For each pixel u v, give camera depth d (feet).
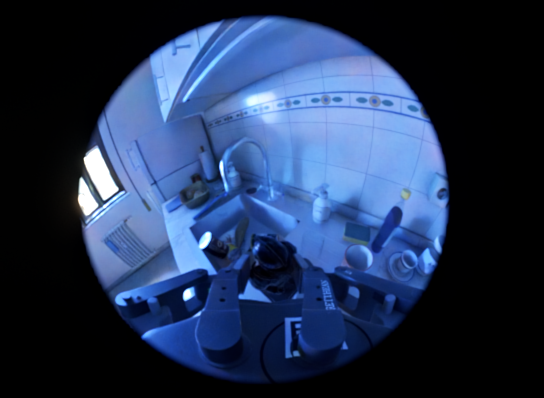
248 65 0.834
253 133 2.022
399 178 0.847
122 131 2.626
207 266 1.302
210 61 0.593
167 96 1.237
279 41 0.469
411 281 0.614
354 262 0.973
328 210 1.399
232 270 0.253
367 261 0.811
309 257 1.215
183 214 2.256
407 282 0.608
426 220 0.706
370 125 0.841
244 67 0.864
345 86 0.783
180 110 1.778
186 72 0.629
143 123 3.137
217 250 1.586
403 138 0.658
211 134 3.094
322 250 1.243
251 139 1.437
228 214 2.405
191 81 0.833
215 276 0.247
